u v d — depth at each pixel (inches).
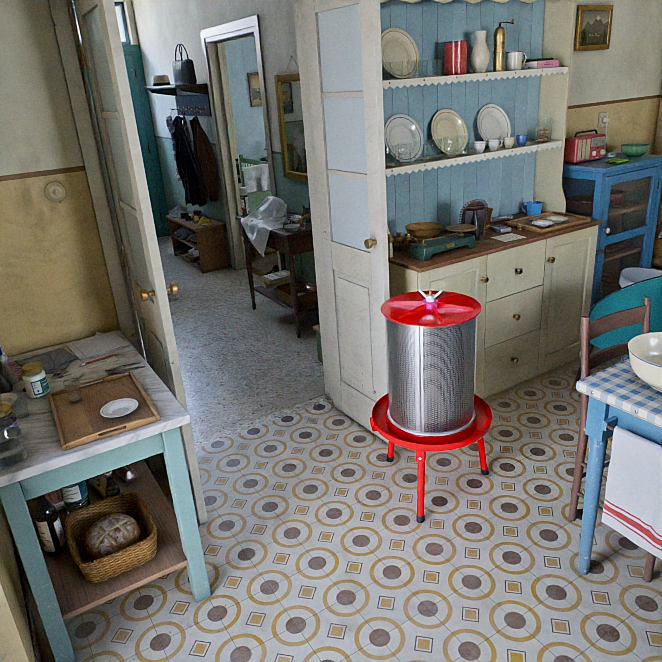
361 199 104.65
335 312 121.14
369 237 105.65
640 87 156.14
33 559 70.15
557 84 132.28
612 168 134.26
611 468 73.23
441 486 104.93
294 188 178.49
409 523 96.85
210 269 235.64
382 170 97.98
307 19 102.89
